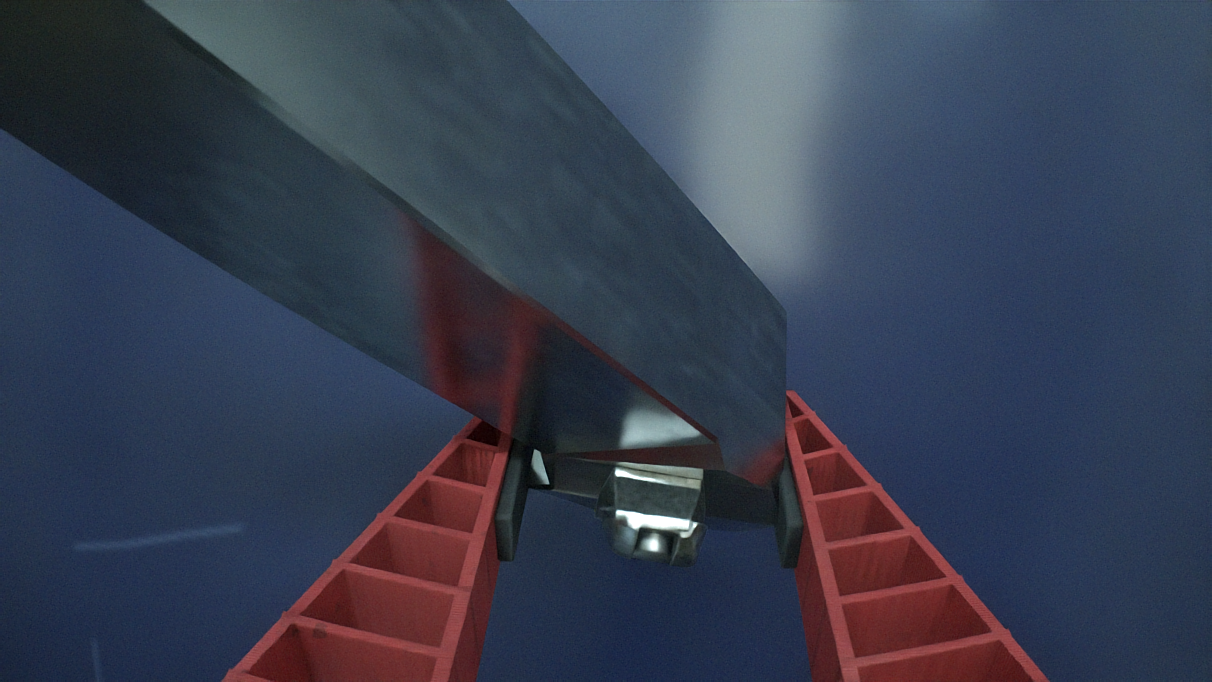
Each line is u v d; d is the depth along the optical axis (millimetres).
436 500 109
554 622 217
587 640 217
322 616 88
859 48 193
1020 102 193
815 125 196
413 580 90
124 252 206
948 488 208
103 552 219
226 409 211
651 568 214
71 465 216
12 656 227
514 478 110
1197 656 214
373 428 210
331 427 211
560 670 219
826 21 193
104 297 208
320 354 208
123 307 208
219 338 208
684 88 196
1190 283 198
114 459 215
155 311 208
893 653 79
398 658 81
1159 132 193
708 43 194
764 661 217
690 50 195
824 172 198
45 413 214
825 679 84
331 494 213
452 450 114
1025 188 197
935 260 200
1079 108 193
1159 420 204
